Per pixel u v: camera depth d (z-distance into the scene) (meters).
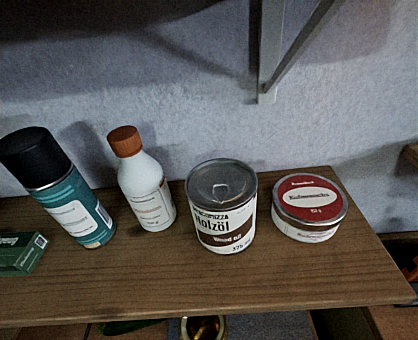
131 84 0.279
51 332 0.588
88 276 0.280
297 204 0.272
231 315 0.566
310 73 0.274
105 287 0.267
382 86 0.287
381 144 0.351
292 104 0.302
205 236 0.263
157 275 0.271
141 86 0.281
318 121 0.320
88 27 0.237
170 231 0.315
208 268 0.270
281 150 0.355
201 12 0.230
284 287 0.244
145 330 0.566
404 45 0.255
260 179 0.370
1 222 0.367
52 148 0.221
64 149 0.344
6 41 0.244
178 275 0.268
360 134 0.337
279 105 0.302
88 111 0.302
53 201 0.239
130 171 0.248
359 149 0.357
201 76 0.274
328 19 0.125
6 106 0.294
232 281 0.255
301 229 0.263
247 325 0.546
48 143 0.216
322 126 0.326
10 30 0.237
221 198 0.230
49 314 0.252
